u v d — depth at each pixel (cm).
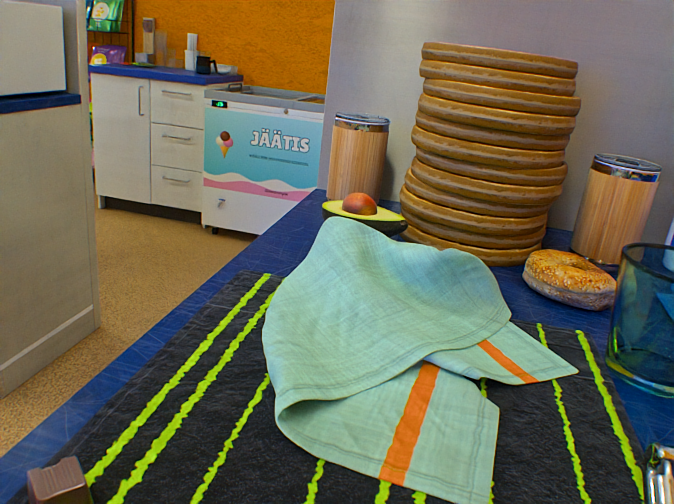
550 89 52.5
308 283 43.0
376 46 72.8
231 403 31.0
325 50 323.6
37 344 172.8
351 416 30.9
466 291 45.5
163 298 235.1
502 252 57.0
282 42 327.8
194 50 331.6
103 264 261.0
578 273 48.4
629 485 27.7
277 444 28.2
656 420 33.9
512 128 51.6
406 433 30.0
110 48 336.6
